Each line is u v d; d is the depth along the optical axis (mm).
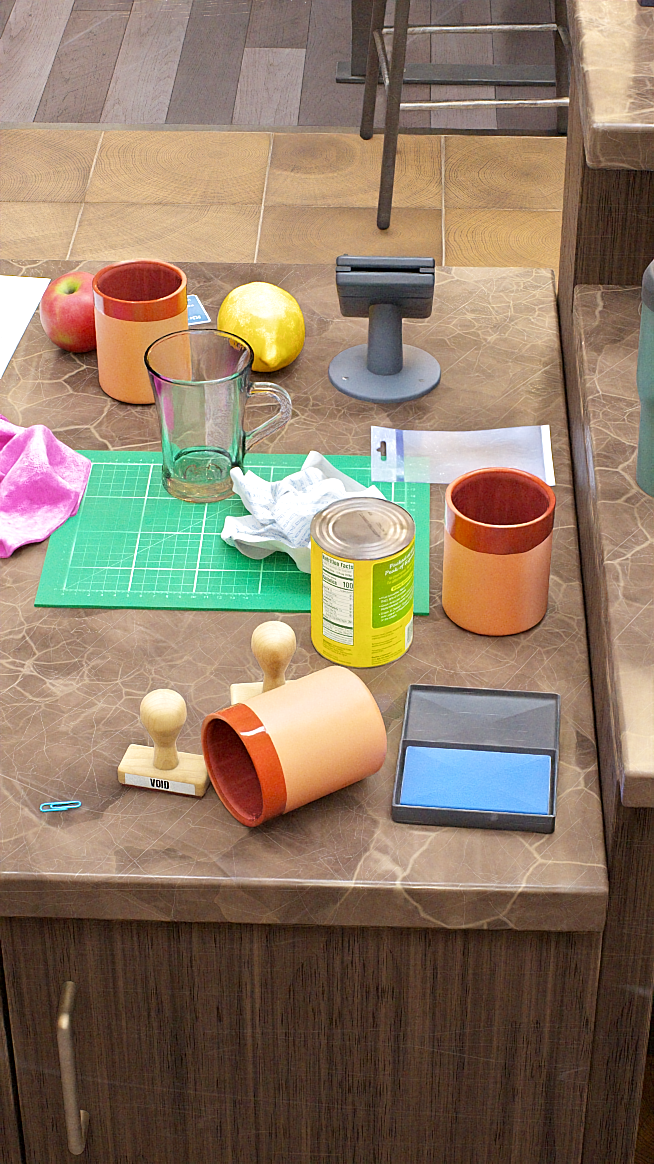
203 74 4597
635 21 1944
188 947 1572
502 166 4253
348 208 4112
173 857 1543
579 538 1860
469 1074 1634
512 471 1740
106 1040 1627
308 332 2120
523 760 1603
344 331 2122
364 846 1552
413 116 4433
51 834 1562
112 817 1576
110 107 4468
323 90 4533
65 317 2048
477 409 2010
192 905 1537
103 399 2024
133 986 1596
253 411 2007
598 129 1777
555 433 1978
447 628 1751
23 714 1667
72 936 1570
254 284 2047
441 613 1767
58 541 1840
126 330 1969
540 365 2072
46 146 4324
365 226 4055
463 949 1564
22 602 1778
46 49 4703
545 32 4775
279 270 2218
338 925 1543
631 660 1554
